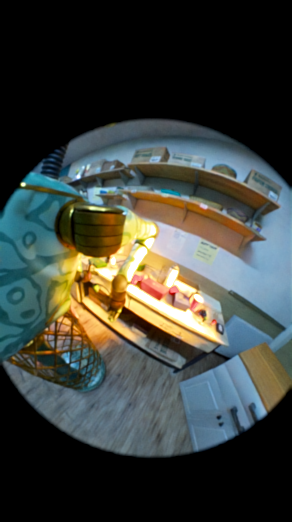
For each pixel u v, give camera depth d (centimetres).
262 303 77.8
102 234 11.4
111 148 67.9
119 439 27.2
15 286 6.9
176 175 62.1
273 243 55.2
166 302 67.8
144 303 62.9
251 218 58.0
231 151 34.3
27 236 6.9
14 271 6.2
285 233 45.0
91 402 45.0
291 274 52.6
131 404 54.4
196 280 103.8
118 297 31.1
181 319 58.0
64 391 42.1
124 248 125.4
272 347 74.5
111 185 95.9
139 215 101.1
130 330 101.0
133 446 24.5
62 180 99.5
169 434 36.0
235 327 91.8
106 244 12.8
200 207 61.3
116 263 94.3
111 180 92.6
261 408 15.6
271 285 68.0
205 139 36.2
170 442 29.9
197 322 60.0
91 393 51.2
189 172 51.7
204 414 39.6
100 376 56.5
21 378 27.8
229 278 88.0
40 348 17.4
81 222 9.6
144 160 53.8
